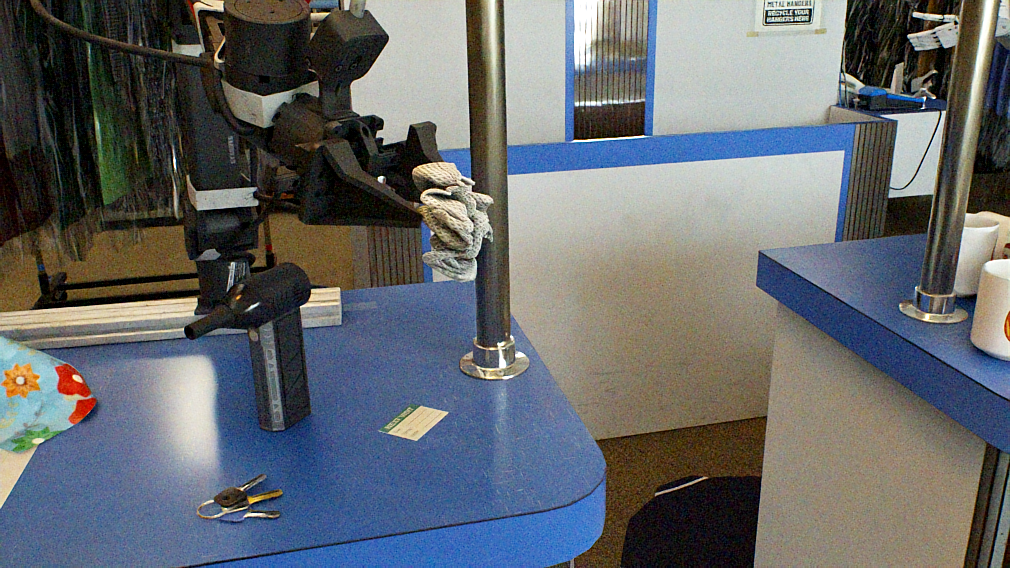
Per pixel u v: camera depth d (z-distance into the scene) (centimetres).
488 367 96.0
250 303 78.6
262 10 63.5
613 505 230.1
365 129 64.7
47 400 88.1
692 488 235.9
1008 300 93.5
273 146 66.4
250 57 63.7
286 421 85.4
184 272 374.5
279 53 63.8
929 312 108.1
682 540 214.9
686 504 228.6
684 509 226.6
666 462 249.2
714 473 243.4
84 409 88.7
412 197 68.0
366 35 61.2
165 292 351.8
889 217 475.6
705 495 232.2
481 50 85.0
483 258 92.3
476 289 94.4
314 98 66.6
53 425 86.5
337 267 415.8
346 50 61.1
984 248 110.9
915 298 109.6
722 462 248.6
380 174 68.4
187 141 98.0
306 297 84.7
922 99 288.7
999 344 95.3
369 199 61.0
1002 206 491.5
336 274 406.4
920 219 470.9
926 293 108.0
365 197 61.1
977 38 97.2
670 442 259.4
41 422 86.8
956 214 103.9
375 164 65.0
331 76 62.7
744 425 267.9
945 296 107.0
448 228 58.5
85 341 105.4
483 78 85.9
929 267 107.2
